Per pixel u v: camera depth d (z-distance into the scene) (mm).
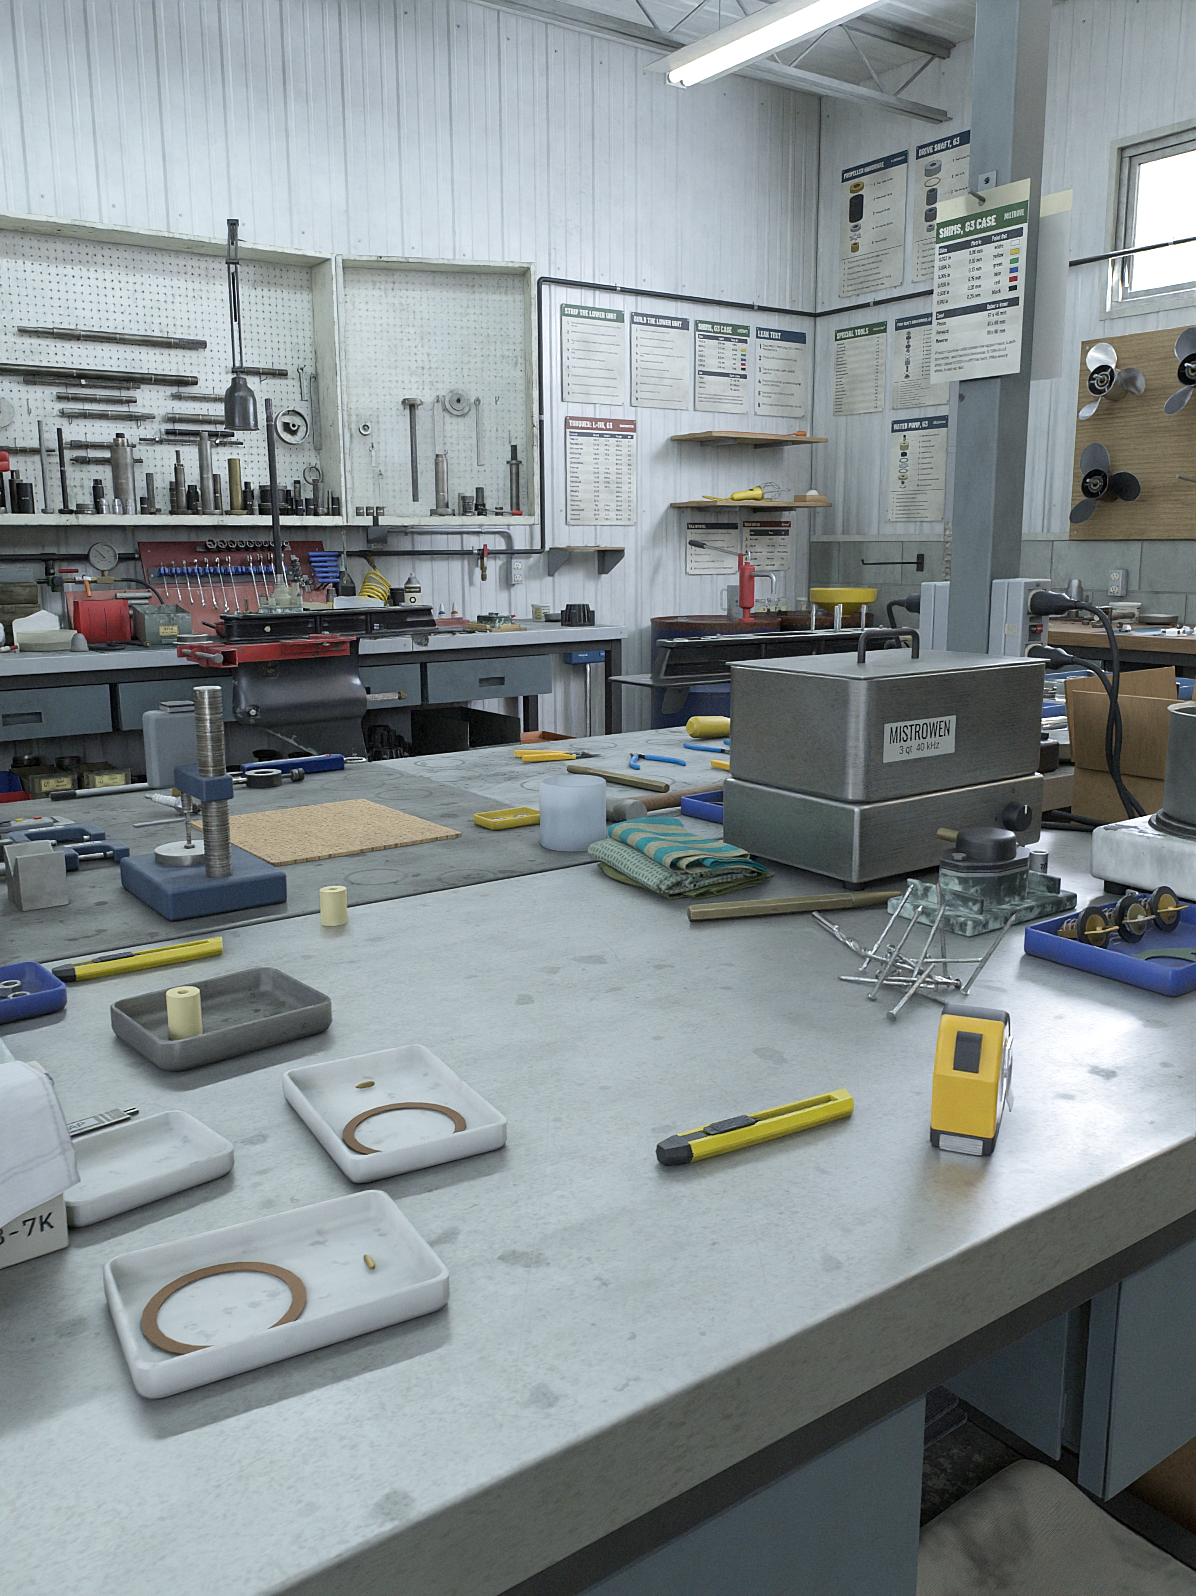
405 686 4516
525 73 5186
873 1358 565
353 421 4870
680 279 5778
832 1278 571
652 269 5687
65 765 4202
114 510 4319
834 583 6394
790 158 6042
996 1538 1385
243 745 4931
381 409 4886
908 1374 620
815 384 6335
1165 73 4747
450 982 959
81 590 4501
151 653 3961
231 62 4521
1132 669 4601
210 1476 452
